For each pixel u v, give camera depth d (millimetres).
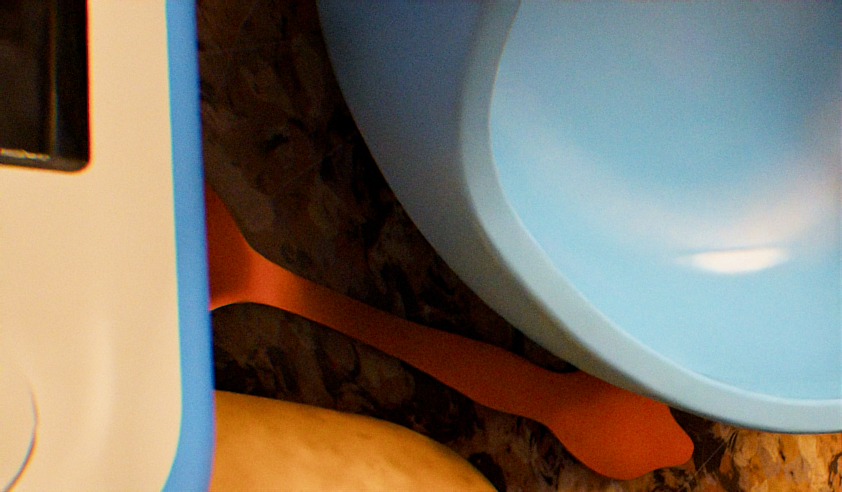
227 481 132
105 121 85
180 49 93
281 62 167
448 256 144
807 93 196
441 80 115
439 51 113
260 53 165
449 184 124
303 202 172
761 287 192
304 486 137
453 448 191
